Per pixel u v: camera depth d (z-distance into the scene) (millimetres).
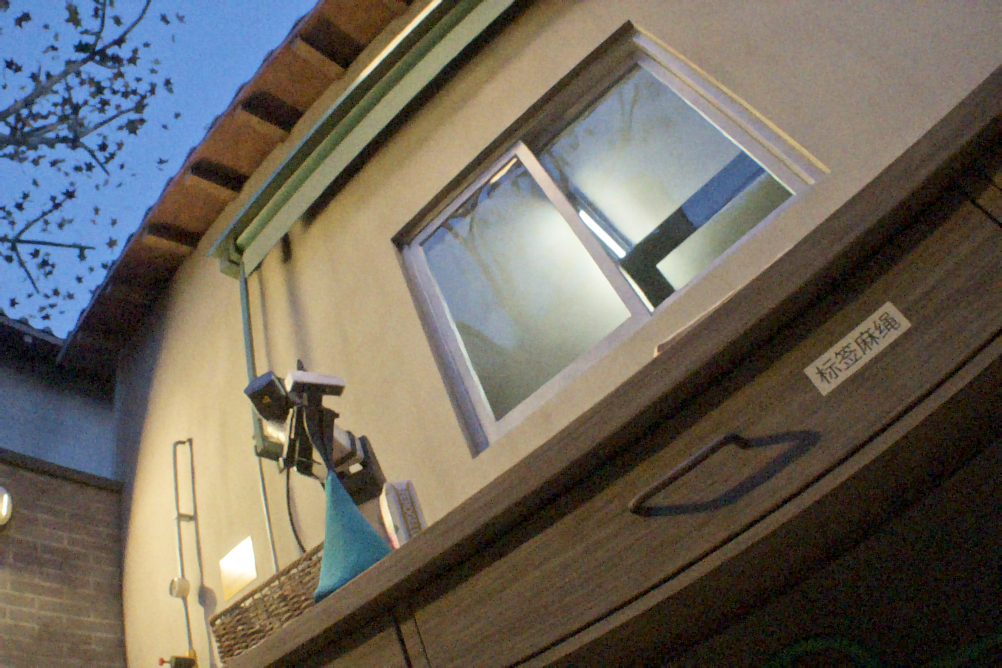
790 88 1241
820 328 467
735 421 483
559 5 1878
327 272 2088
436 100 2090
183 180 2744
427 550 584
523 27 1949
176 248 2964
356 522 739
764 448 460
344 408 1753
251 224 2353
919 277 428
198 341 2585
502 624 539
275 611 815
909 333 420
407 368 1649
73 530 2278
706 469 483
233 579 1795
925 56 1059
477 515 565
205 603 1856
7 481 2137
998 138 418
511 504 547
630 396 516
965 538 763
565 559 528
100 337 3134
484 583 567
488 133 1827
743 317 480
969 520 769
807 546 574
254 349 2219
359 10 2531
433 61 2004
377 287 1871
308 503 1700
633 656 672
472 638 551
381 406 1657
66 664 1856
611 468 536
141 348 3073
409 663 587
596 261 1449
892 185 436
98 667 1960
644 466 517
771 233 1155
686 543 469
